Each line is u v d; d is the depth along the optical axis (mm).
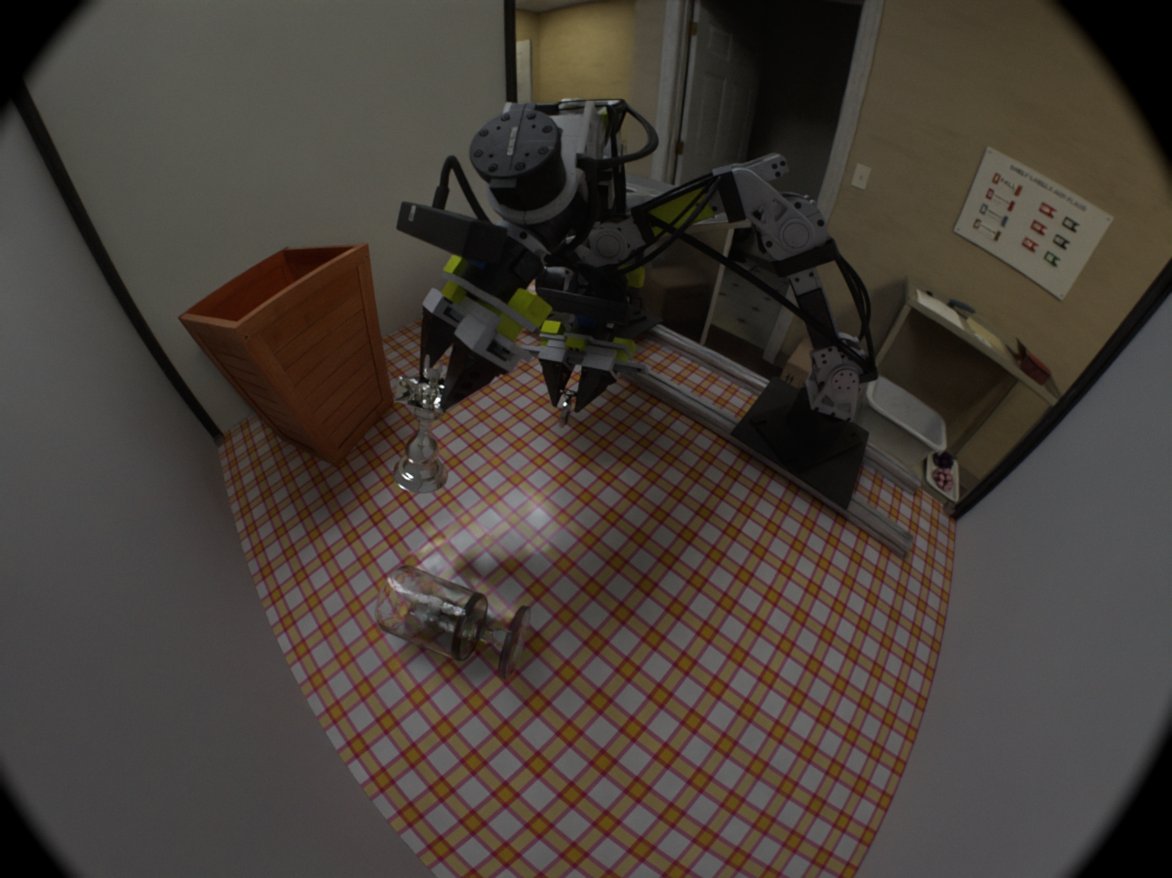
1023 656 193
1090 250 505
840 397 474
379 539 479
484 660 383
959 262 1017
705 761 306
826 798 255
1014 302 888
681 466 576
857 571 446
